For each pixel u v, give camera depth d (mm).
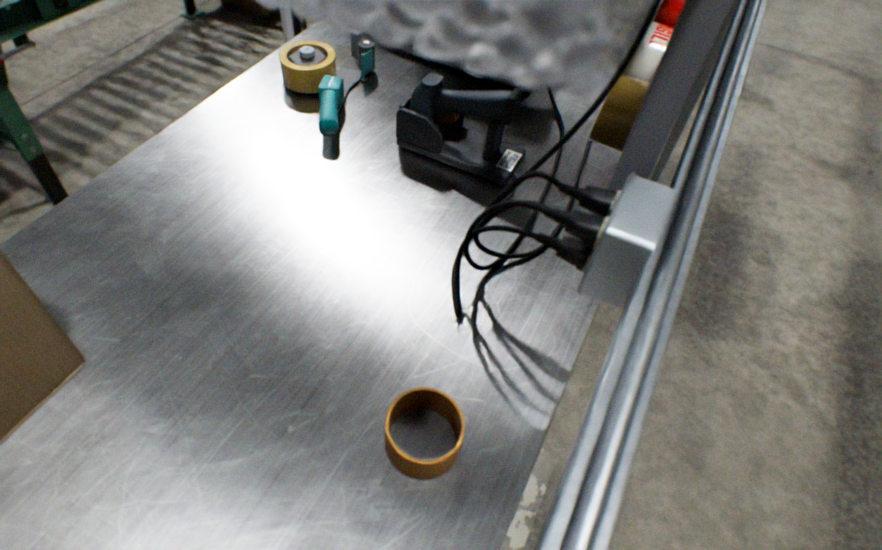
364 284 749
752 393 1650
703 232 2080
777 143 2446
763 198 2210
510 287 752
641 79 793
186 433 609
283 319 709
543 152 942
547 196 871
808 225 2117
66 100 2529
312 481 579
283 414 626
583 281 592
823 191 2246
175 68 2724
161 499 564
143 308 715
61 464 584
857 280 1945
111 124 2421
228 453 596
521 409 637
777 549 1374
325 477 582
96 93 2570
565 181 895
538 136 971
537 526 1395
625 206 556
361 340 692
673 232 554
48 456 589
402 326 707
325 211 838
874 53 2982
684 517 1418
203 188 864
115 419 618
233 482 576
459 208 849
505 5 213
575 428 1566
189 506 560
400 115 889
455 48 265
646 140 618
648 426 1575
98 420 616
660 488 1464
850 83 2781
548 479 1472
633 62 786
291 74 1003
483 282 756
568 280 762
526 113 1015
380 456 598
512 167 884
